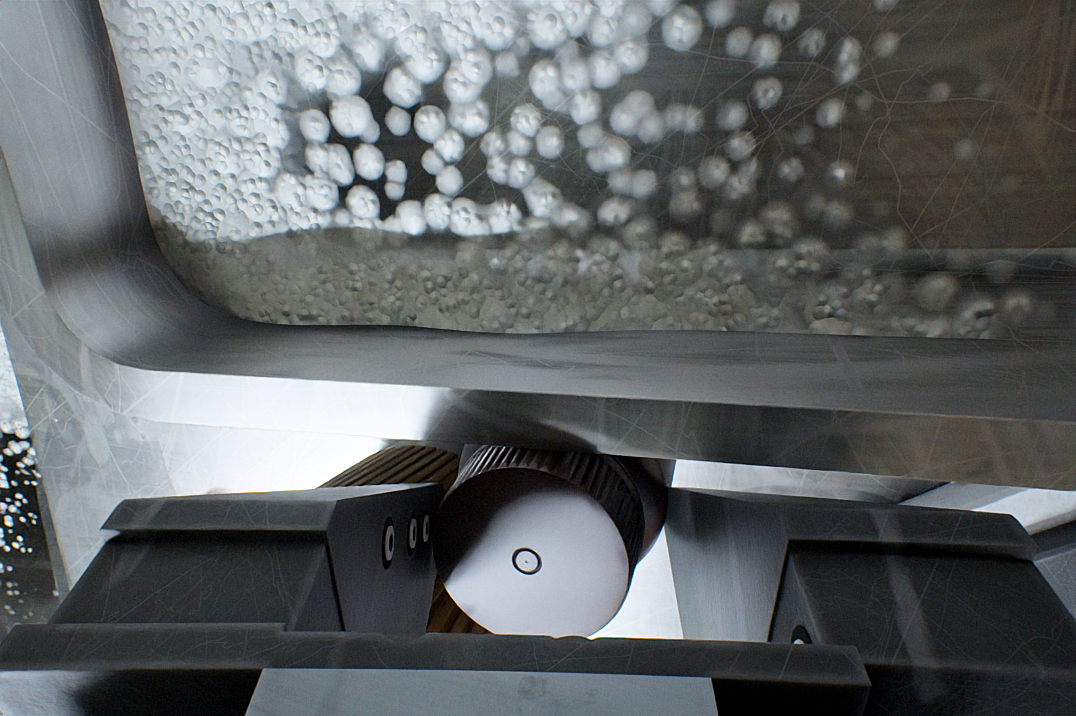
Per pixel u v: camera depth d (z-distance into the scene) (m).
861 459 0.140
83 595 0.084
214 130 0.186
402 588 0.133
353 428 0.165
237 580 0.085
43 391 0.317
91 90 0.183
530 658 0.072
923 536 0.087
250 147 0.187
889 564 0.086
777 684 0.070
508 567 0.158
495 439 0.158
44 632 0.076
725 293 0.172
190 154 0.188
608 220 0.174
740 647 0.073
